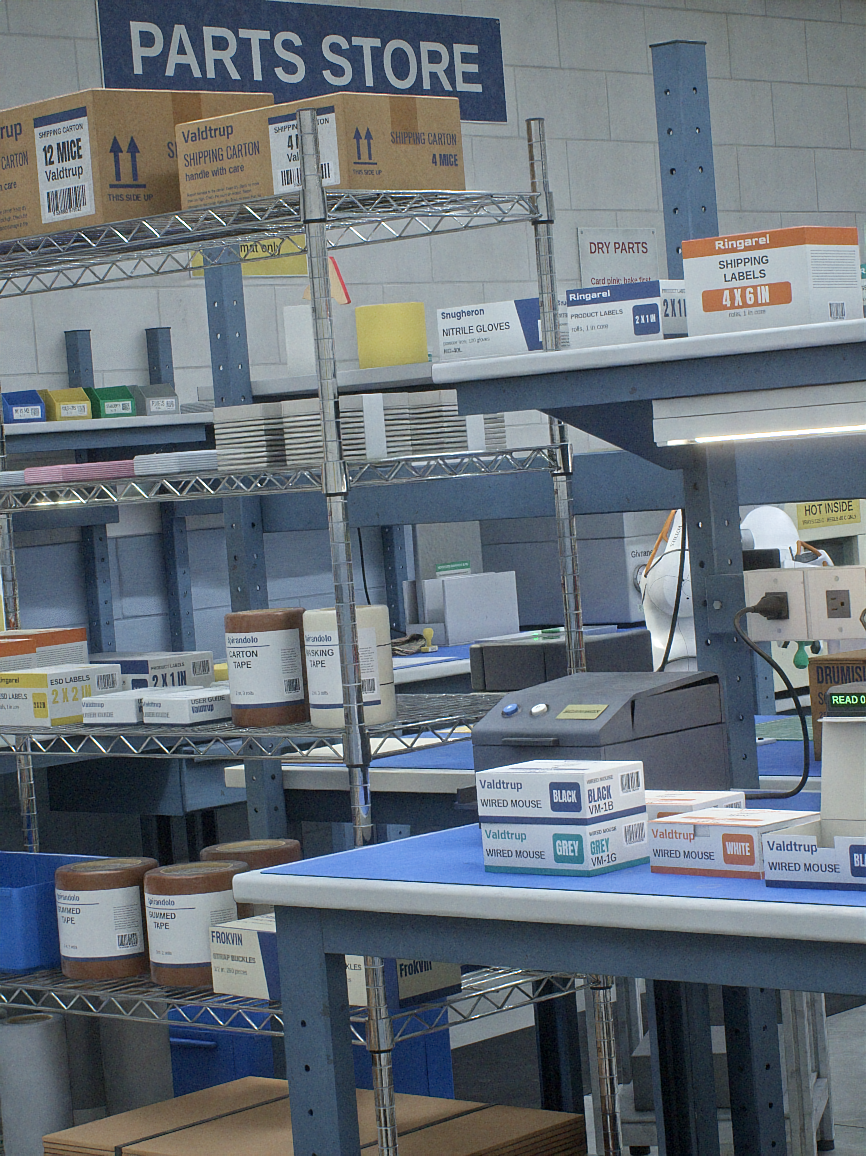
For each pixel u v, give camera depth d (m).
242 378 4.789
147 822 7.222
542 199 4.030
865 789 3.046
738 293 3.462
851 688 3.435
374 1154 3.987
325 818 4.829
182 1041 5.077
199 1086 5.079
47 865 4.684
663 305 3.558
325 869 3.388
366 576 7.986
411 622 7.618
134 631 7.384
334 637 3.836
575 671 4.060
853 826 3.050
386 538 7.987
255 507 4.802
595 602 7.749
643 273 8.870
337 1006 3.389
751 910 2.910
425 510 4.569
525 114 8.515
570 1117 4.115
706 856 3.104
